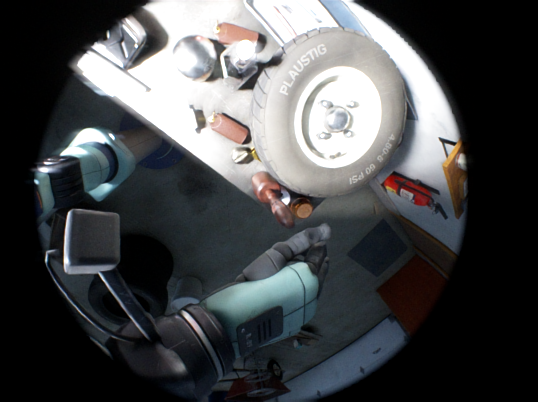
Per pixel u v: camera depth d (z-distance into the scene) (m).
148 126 1.107
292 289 0.148
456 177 0.521
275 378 2.447
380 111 0.422
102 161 0.538
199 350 0.104
